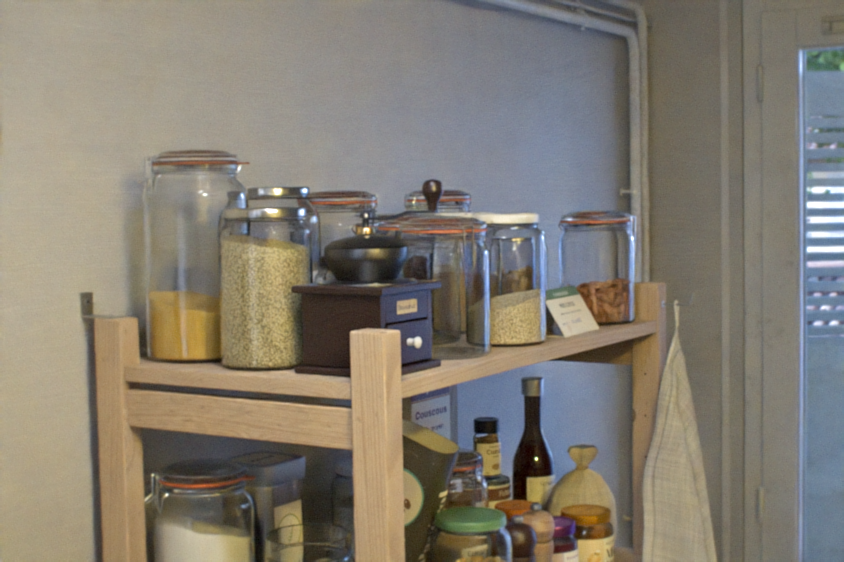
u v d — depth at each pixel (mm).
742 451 2993
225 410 1459
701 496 1966
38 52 1507
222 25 1783
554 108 2659
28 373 1504
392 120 2148
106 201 1605
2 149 1466
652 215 3079
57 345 1541
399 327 1413
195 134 1741
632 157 2925
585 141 2788
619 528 2982
